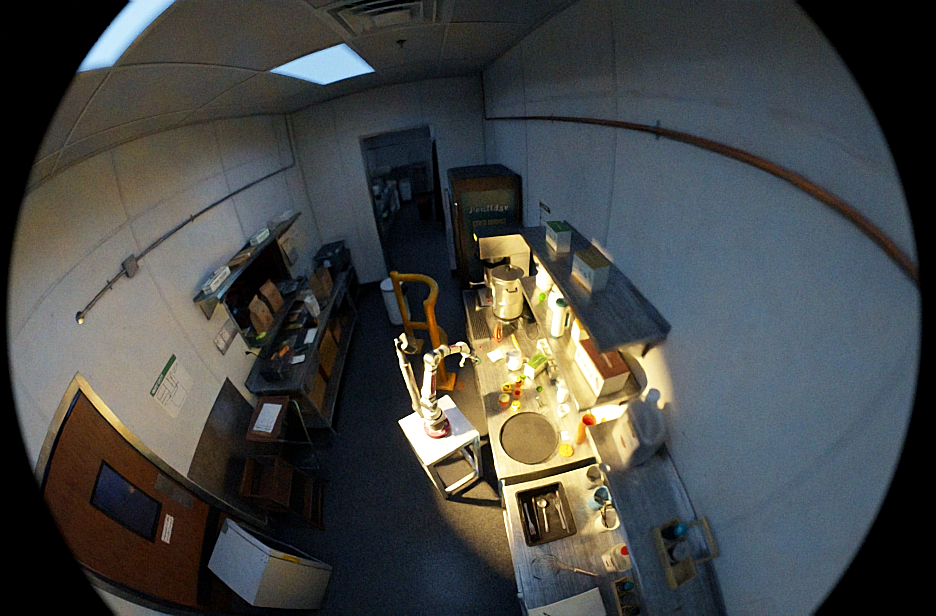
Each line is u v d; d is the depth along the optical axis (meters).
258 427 1.798
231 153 1.793
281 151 2.744
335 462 2.376
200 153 1.369
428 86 2.933
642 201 0.859
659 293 0.869
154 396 0.969
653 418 0.747
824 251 0.213
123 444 0.623
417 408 1.694
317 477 2.235
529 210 2.257
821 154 0.145
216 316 1.738
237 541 1.003
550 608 0.810
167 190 1.095
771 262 0.377
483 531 1.841
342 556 1.644
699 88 0.405
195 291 1.497
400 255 5.702
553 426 1.608
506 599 1.361
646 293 0.950
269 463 2.043
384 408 2.881
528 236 1.501
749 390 0.469
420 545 1.766
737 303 0.511
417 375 3.217
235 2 0.266
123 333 0.780
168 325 1.193
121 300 0.773
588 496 1.267
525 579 0.962
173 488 0.900
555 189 1.641
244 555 0.941
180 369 1.260
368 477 2.263
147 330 0.991
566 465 1.433
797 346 0.314
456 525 1.898
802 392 0.288
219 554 0.884
